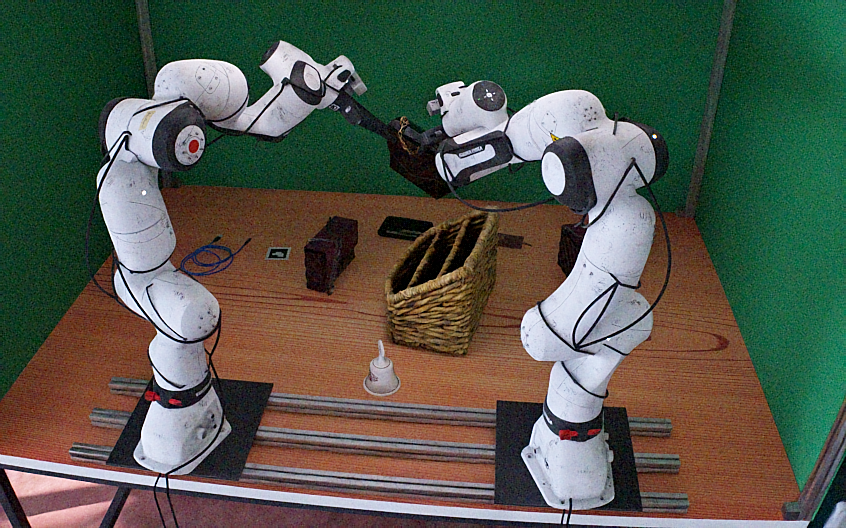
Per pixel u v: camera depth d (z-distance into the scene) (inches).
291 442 63.22
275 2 88.82
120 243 50.72
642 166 46.39
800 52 64.69
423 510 59.01
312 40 91.07
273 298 81.47
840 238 55.92
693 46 87.34
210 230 93.22
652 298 82.78
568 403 56.12
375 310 80.07
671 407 68.20
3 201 65.47
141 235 50.37
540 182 98.85
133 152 49.29
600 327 52.46
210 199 99.99
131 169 48.71
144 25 90.22
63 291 77.44
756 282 73.98
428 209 98.63
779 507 58.06
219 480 60.00
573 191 45.37
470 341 75.41
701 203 95.06
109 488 101.45
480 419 65.46
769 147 72.06
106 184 48.23
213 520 97.91
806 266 62.10
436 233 82.32
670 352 74.92
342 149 98.67
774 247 69.69
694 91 90.31
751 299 75.11
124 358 72.34
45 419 64.75
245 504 100.49
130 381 67.88
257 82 94.55
